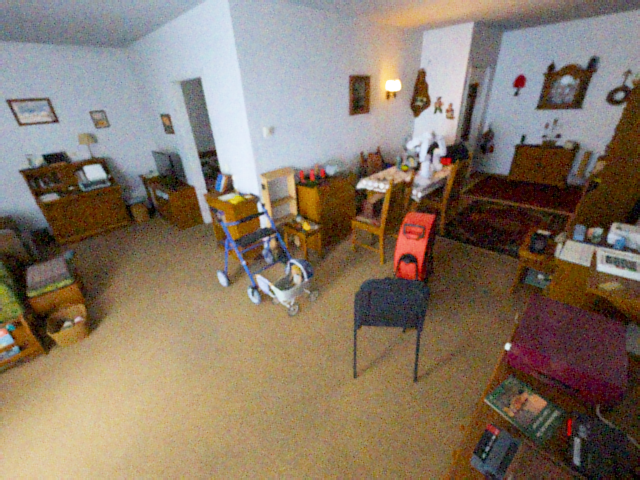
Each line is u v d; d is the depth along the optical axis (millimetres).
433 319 2362
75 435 1685
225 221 3416
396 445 1540
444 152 3572
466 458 851
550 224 3785
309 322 2413
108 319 2596
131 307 2732
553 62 4645
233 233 3127
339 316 2458
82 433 1693
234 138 3009
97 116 4260
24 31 3069
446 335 2202
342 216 3608
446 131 4787
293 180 3216
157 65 3677
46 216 3812
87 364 2150
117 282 3138
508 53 5040
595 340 1042
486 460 797
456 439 1549
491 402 992
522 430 907
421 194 3292
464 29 4104
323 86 3303
